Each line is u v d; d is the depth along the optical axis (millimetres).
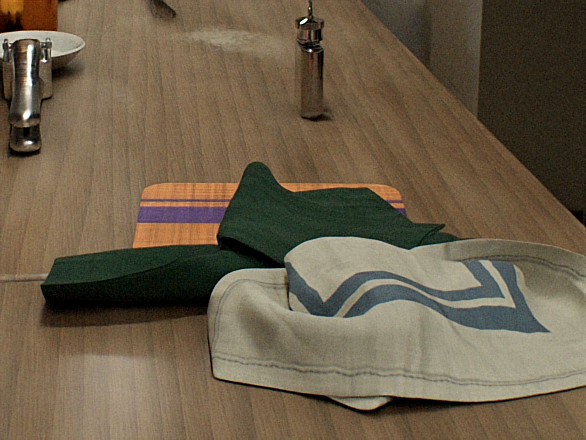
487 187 876
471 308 677
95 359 665
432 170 908
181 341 681
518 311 686
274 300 693
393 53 1188
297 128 997
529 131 3030
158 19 1324
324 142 966
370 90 1084
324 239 700
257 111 1038
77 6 1384
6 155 953
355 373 619
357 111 1033
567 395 626
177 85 1108
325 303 666
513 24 2964
